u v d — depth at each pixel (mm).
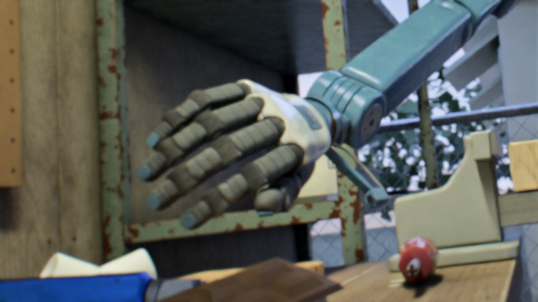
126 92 1257
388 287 629
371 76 990
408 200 803
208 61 1695
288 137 758
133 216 1298
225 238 1663
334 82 957
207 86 1673
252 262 1798
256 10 1480
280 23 1601
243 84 784
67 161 1134
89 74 1222
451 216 796
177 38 1556
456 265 745
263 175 708
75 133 1164
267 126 744
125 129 1239
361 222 1164
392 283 657
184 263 1459
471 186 799
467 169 803
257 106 760
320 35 1753
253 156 1893
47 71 1115
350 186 1172
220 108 754
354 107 935
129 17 1373
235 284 433
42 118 1089
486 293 520
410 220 799
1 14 991
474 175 801
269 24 1599
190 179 675
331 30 1215
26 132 1050
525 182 790
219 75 1747
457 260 744
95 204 1192
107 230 1194
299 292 426
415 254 597
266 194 694
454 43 1161
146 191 1352
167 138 693
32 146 1059
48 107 1106
